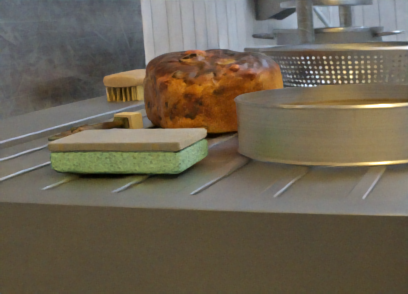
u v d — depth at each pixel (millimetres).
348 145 547
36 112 992
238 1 1812
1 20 928
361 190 474
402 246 395
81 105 1052
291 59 882
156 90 772
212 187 519
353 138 545
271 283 425
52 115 945
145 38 1335
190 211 429
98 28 1162
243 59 748
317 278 415
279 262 420
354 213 399
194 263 437
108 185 542
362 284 407
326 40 1424
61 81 1067
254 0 1932
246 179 540
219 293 437
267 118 575
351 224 401
